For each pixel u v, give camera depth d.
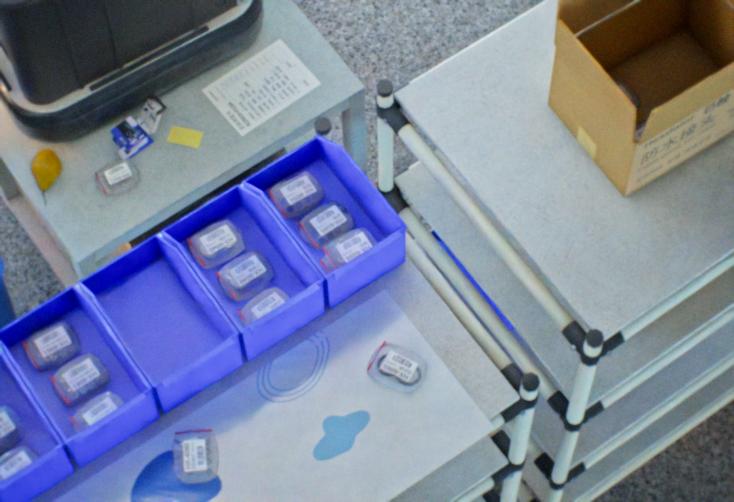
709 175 2.885
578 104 2.834
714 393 3.668
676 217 2.850
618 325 2.762
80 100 3.517
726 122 2.870
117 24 3.416
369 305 2.784
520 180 2.886
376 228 2.844
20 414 2.702
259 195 2.769
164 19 3.494
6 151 3.624
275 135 3.631
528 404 2.724
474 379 2.723
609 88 2.662
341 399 2.710
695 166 2.894
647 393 3.371
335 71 3.701
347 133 3.837
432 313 2.777
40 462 2.542
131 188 3.578
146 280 2.807
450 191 2.899
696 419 3.657
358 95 3.692
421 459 2.662
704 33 2.959
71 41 3.373
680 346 3.082
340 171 2.849
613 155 2.816
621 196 2.869
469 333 2.781
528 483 3.587
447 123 2.939
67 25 3.324
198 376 2.668
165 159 3.608
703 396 3.665
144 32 3.490
